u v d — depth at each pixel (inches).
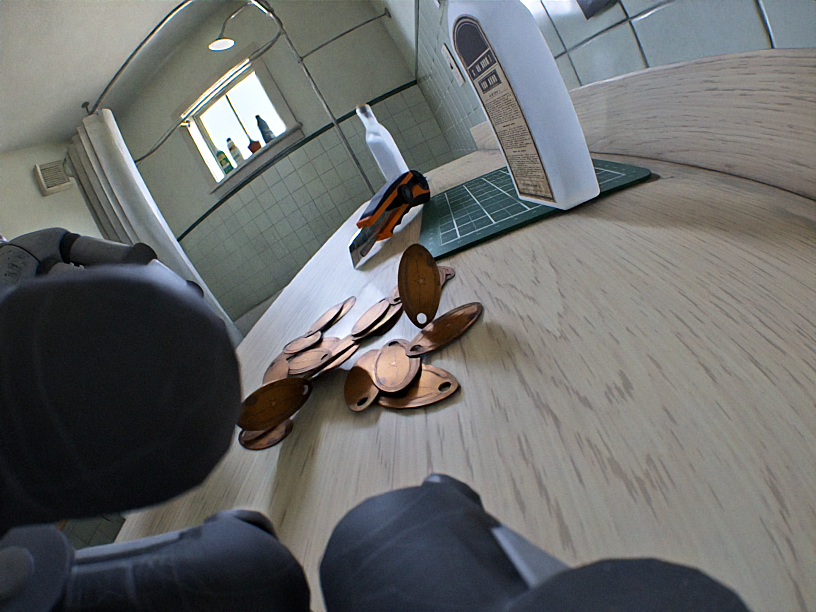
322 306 8.76
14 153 26.99
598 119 8.37
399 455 3.12
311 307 9.23
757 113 2.44
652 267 3.47
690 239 3.41
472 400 3.32
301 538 2.61
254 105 61.99
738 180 3.71
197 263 78.63
